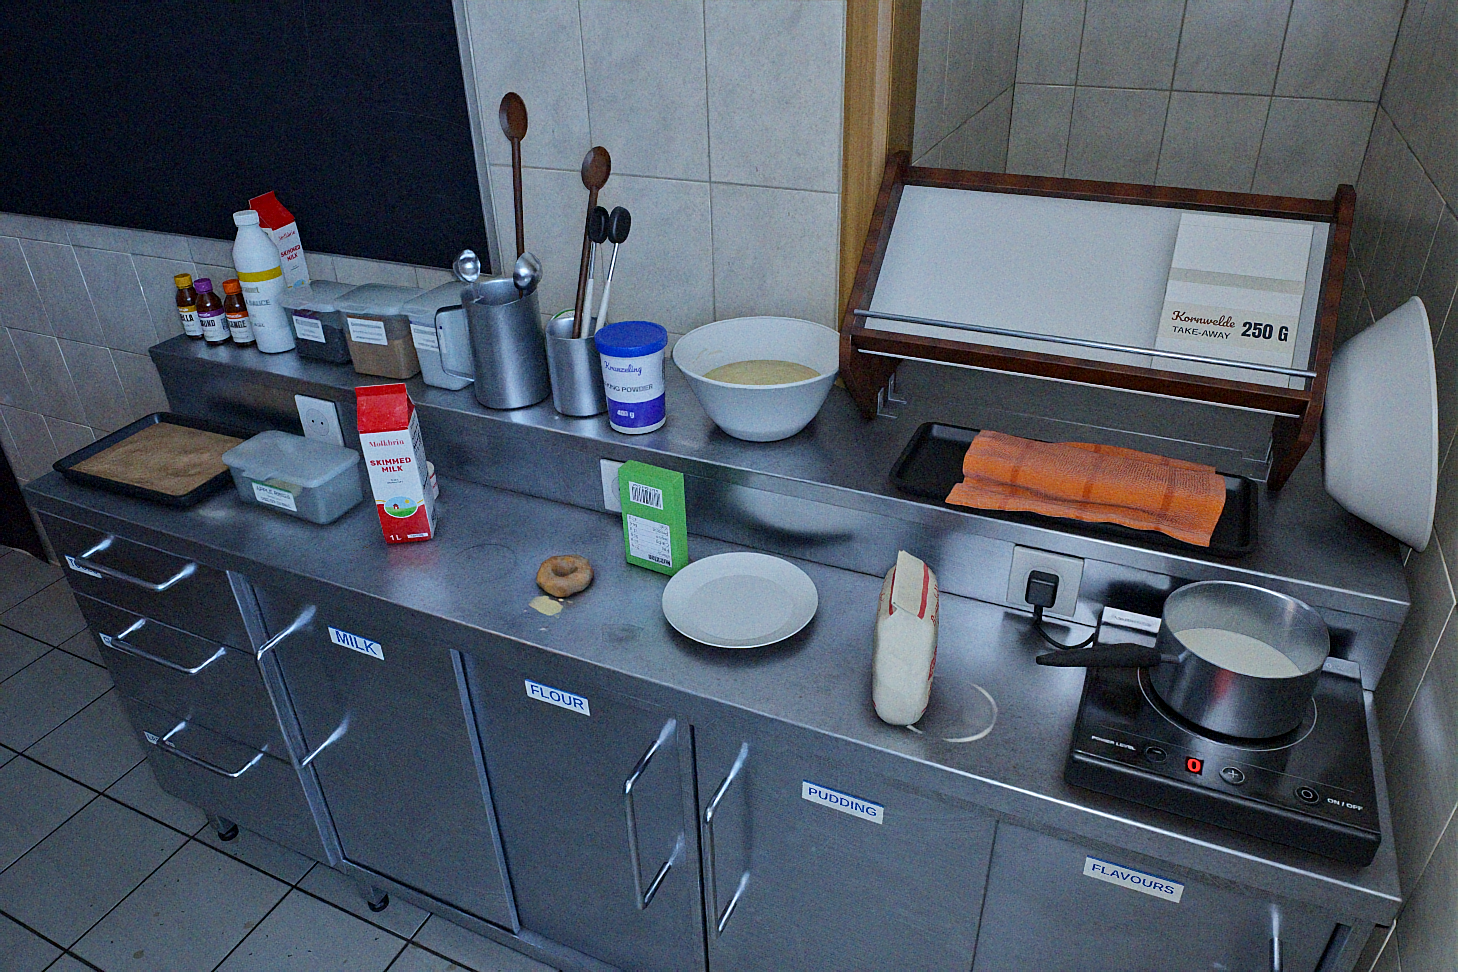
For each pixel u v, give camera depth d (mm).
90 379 2442
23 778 2241
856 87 1308
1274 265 1133
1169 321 1150
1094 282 1225
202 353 1732
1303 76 1989
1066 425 1407
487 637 1252
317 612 1443
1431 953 838
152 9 1750
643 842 1407
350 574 1360
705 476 1358
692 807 1275
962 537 1239
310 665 1524
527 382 1486
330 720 1580
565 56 1481
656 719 1263
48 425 2637
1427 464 989
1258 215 1185
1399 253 1524
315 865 2023
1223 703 959
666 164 1497
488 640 1254
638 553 1347
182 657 1647
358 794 1661
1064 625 1225
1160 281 1200
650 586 1319
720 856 1312
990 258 1279
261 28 1668
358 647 1440
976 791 1026
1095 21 2101
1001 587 1250
